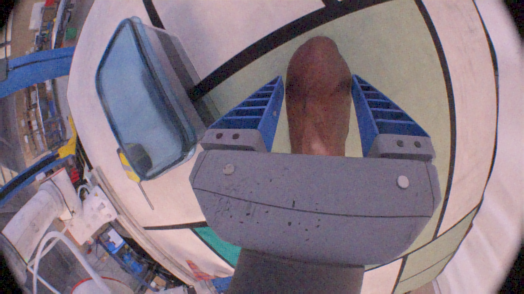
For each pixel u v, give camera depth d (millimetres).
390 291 341
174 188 293
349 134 179
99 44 210
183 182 278
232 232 52
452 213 165
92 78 253
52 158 1456
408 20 101
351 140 181
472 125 104
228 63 180
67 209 214
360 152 183
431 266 244
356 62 146
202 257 406
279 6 141
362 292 351
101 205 351
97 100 273
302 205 53
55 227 2029
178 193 296
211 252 371
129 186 359
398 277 286
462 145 124
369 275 292
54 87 2300
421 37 103
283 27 151
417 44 110
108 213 364
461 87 98
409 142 59
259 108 109
